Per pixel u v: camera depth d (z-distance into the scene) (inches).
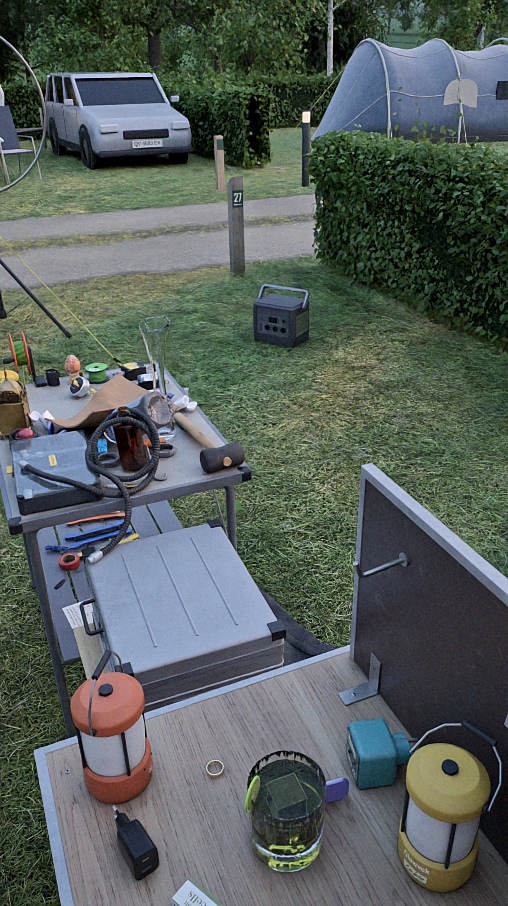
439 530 31.41
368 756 33.88
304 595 92.33
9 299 212.45
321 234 229.00
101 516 87.28
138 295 215.31
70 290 220.18
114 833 33.17
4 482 63.08
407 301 196.89
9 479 63.56
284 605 90.67
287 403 144.71
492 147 568.40
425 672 34.84
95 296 214.97
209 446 65.88
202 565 56.54
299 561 98.30
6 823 64.82
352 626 41.62
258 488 115.51
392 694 38.67
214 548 58.51
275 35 816.63
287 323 169.94
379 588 37.57
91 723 31.43
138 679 47.01
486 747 31.18
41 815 65.43
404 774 35.71
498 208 148.71
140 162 510.58
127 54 732.27
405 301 198.68
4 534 104.94
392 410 139.83
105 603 52.68
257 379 155.57
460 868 29.69
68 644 68.46
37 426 72.93
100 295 215.11
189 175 450.16
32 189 402.55
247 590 53.76
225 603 52.40
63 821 33.73
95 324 190.88
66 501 59.08
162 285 224.63
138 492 61.30
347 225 211.16
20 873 60.89
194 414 74.92
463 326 177.19
